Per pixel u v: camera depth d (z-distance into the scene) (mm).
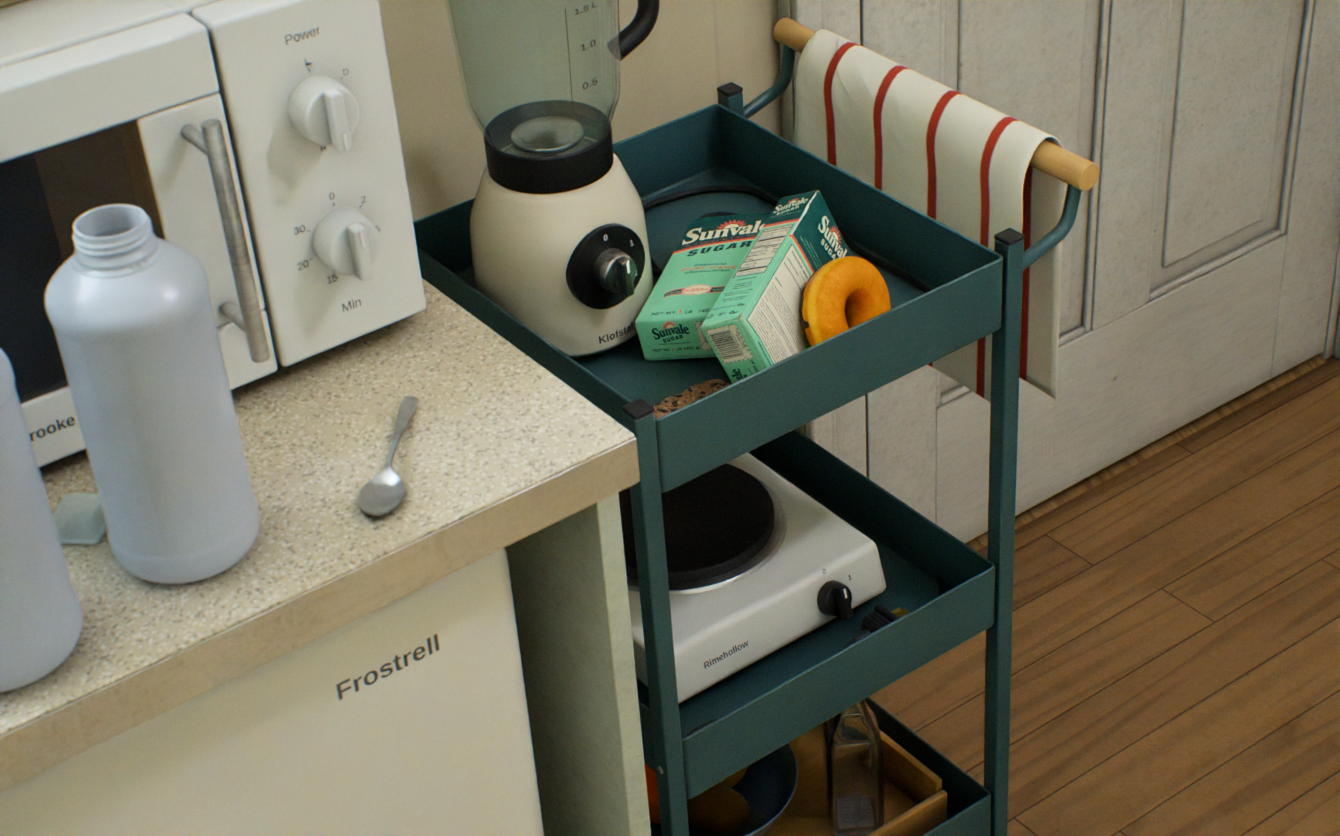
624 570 1476
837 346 1708
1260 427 2918
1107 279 2664
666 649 1737
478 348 1483
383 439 1400
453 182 1998
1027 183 1901
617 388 1778
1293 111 2752
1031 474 2744
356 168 1415
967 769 2420
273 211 1391
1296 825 2329
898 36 2266
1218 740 2438
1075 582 2675
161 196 1339
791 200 1794
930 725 2481
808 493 2182
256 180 1374
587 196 1749
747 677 1961
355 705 1405
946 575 2039
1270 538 2725
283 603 1272
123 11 1326
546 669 1614
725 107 2039
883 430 2529
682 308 1786
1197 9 2551
